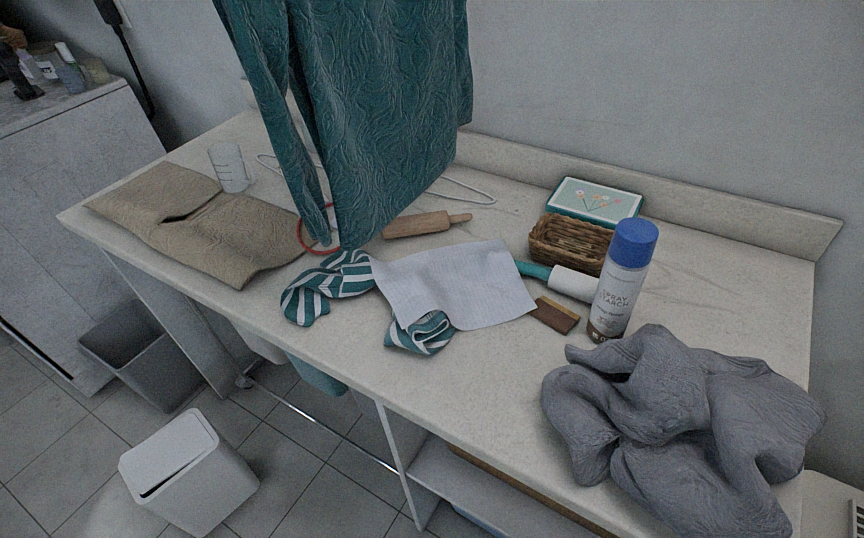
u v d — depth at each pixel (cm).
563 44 82.4
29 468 157.5
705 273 82.1
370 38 63.8
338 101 63.9
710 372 64.4
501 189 103.8
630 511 55.4
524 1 81.2
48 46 141.4
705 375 63.9
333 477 149.4
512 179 106.4
